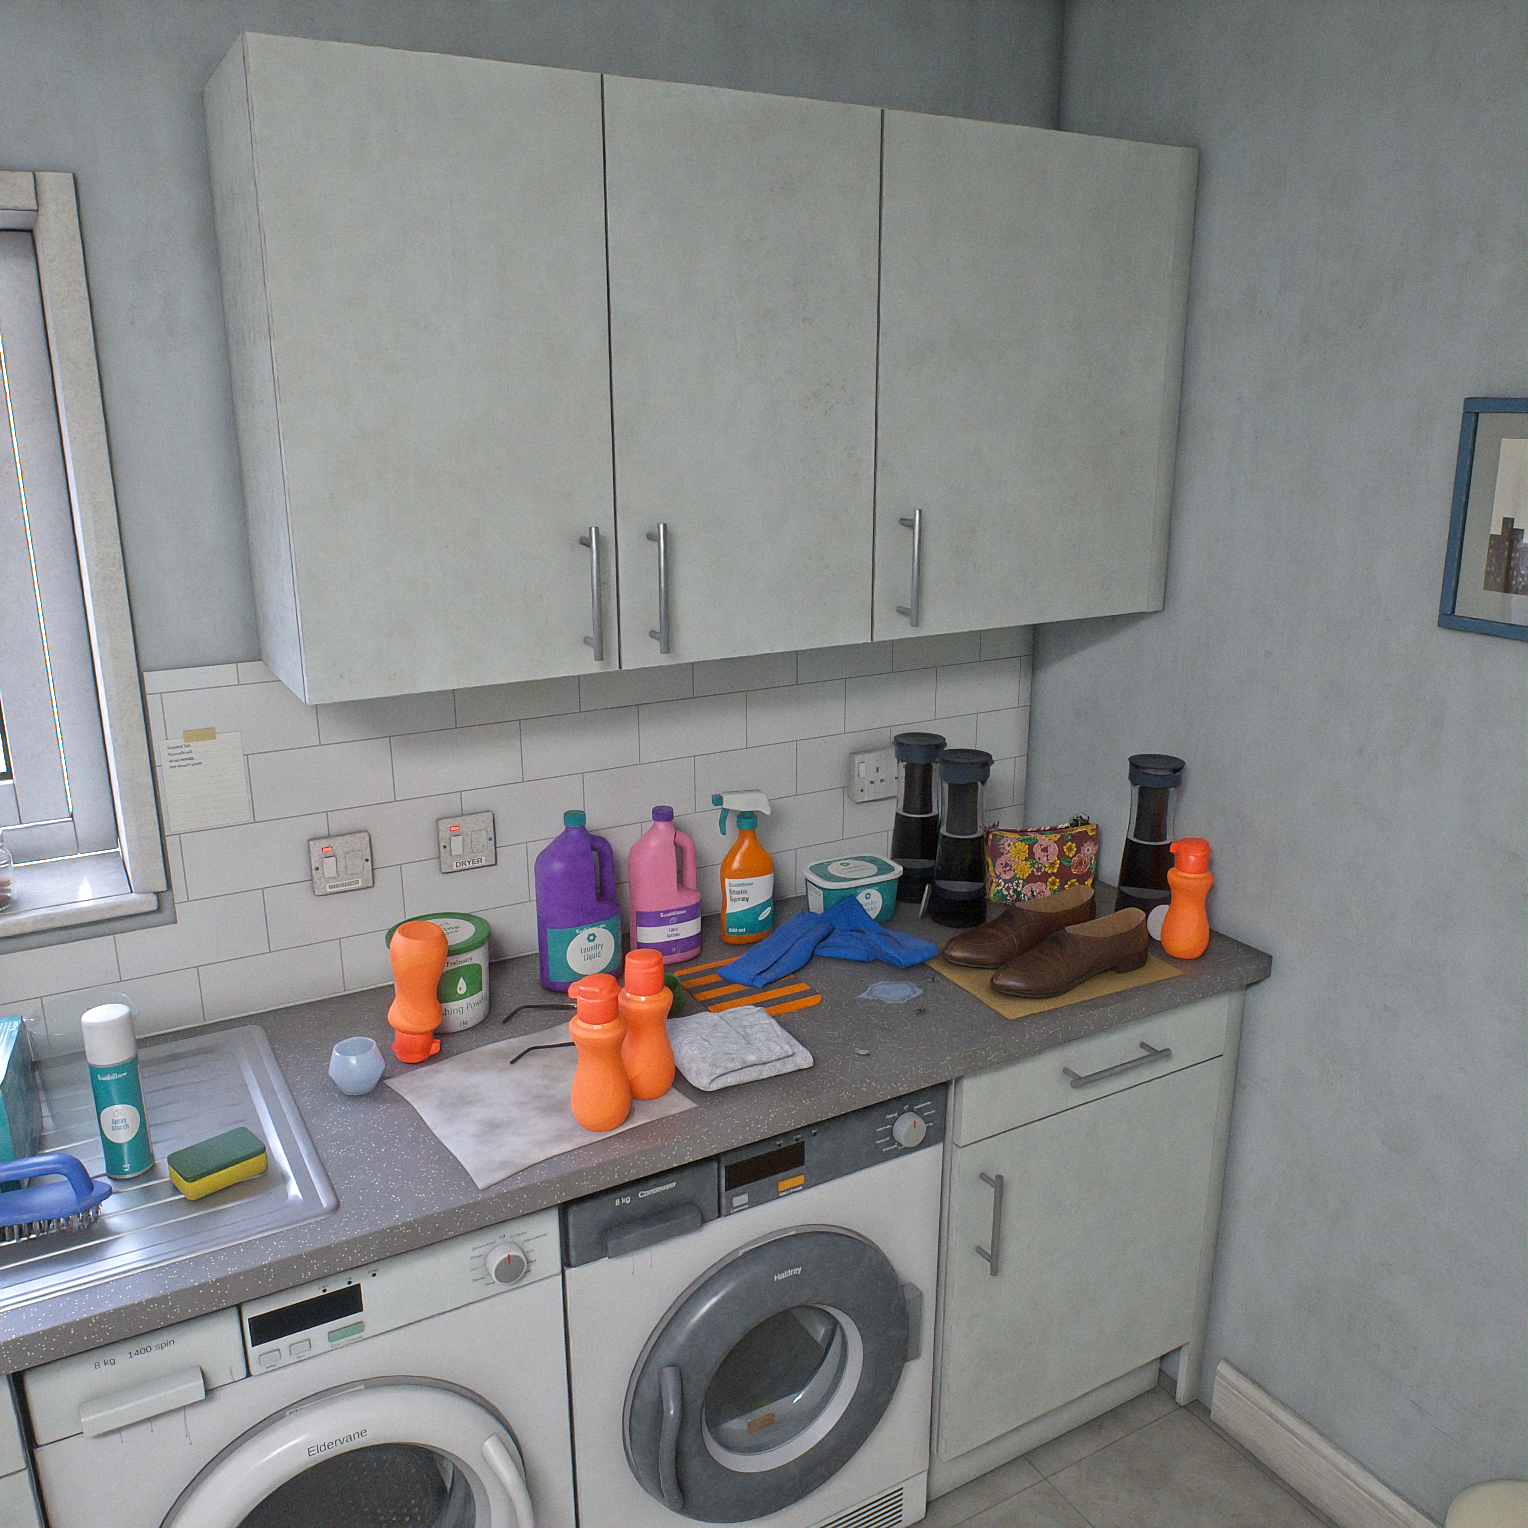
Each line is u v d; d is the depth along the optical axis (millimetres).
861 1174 1848
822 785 2320
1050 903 2160
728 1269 1742
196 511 1713
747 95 1609
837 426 1787
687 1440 1739
